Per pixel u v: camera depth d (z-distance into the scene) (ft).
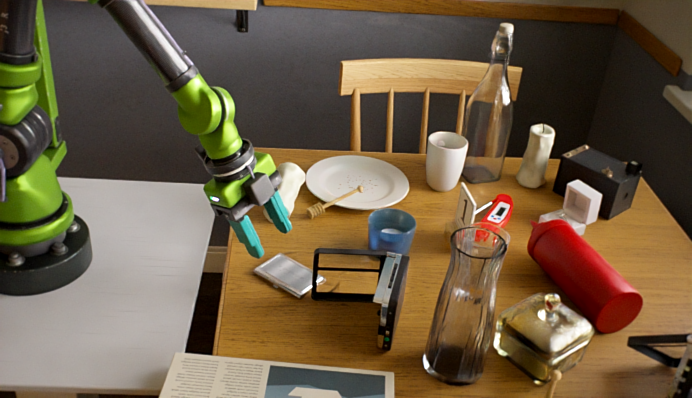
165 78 3.066
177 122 6.707
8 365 3.150
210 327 6.891
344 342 3.334
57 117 4.119
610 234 4.248
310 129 6.809
